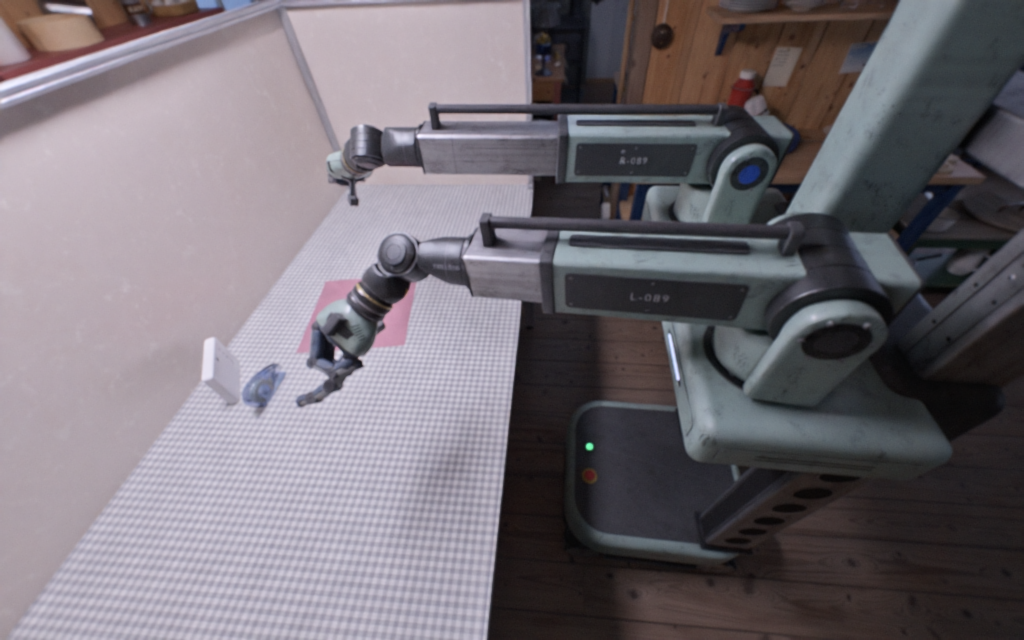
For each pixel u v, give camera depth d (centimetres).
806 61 156.9
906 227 165.3
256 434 79.5
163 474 74.4
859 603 119.2
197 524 68.0
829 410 45.8
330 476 72.9
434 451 75.5
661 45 154.0
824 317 35.0
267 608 59.3
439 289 107.7
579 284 44.2
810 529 133.5
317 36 115.6
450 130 64.1
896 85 39.4
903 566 125.2
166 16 141.6
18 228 58.2
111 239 70.4
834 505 138.4
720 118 60.6
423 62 118.7
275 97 110.5
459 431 78.1
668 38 152.1
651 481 121.4
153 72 77.0
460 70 119.5
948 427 48.5
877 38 149.4
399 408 82.3
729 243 41.5
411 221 132.0
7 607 58.1
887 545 129.4
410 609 58.5
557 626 118.2
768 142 57.9
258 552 64.6
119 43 118.9
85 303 66.8
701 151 61.5
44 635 58.1
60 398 63.7
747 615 118.3
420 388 85.6
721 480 120.8
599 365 184.2
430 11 109.1
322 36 115.5
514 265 45.3
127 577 62.8
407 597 59.5
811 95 165.4
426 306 103.3
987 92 38.5
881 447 43.1
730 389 48.3
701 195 66.7
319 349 53.1
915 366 47.6
